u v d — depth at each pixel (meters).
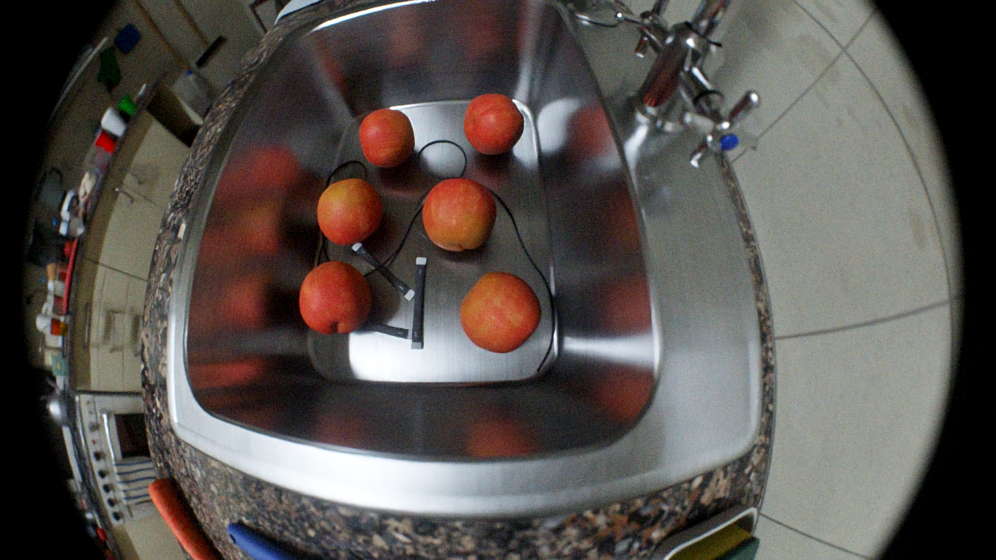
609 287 0.193
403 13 0.236
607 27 0.208
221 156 0.167
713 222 0.151
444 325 0.316
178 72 0.638
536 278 0.329
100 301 0.290
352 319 0.264
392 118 0.294
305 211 0.307
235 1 0.771
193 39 0.611
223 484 0.106
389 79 0.338
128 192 0.403
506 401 0.232
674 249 0.146
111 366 0.311
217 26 0.760
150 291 0.138
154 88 0.352
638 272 0.154
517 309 0.239
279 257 0.260
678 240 0.147
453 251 0.336
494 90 0.379
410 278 0.328
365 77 0.325
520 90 0.373
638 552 0.104
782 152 0.109
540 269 0.332
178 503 0.083
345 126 0.382
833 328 0.080
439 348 0.310
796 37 0.053
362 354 0.306
